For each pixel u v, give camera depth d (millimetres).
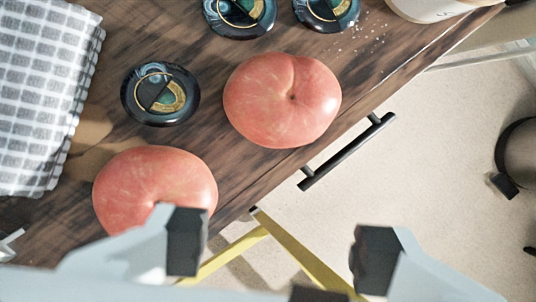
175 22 333
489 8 394
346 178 1310
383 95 377
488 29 509
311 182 437
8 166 250
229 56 344
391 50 376
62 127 270
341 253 1326
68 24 256
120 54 326
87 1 318
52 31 252
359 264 118
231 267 1251
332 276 679
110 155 329
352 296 605
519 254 1476
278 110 280
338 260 1325
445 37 386
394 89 379
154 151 283
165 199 270
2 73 247
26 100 251
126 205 263
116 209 264
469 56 1372
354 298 599
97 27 275
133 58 328
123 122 330
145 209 265
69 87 265
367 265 111
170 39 333
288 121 283
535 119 1373
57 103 260
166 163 273
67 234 327
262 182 359
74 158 324
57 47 255
